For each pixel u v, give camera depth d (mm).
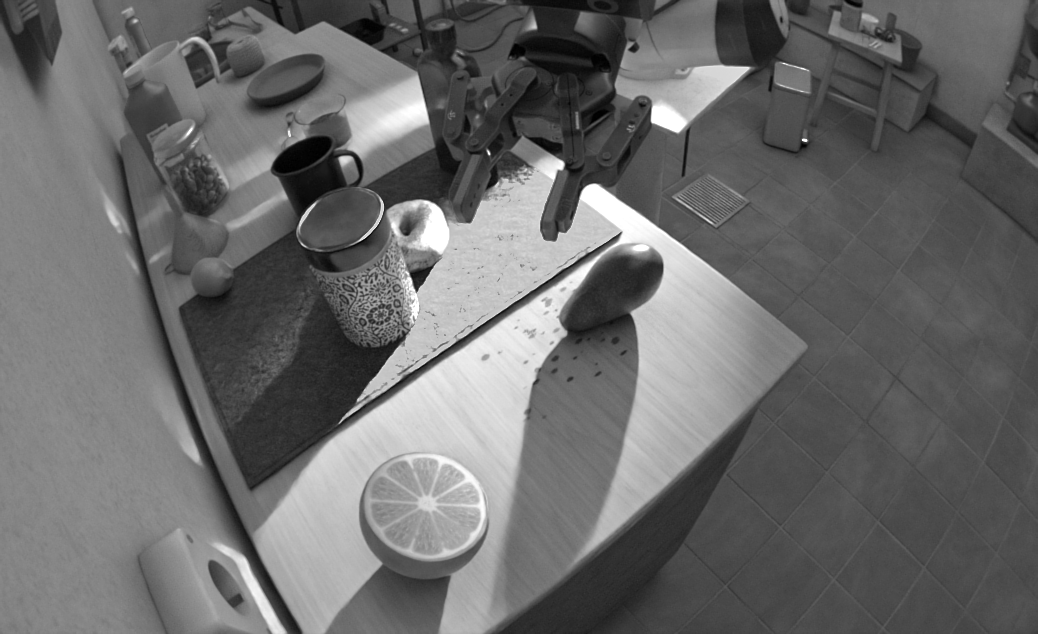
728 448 657
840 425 1353
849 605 1070
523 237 653
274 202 757
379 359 574
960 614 967
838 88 2282
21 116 407
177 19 2010
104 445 318
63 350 326
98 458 298
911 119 2018
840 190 1876
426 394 550
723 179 1951
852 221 1779
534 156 746
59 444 253
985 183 1775
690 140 2100
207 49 852
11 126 367
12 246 299
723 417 501
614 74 356
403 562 382
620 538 560
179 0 1956
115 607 210
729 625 1105
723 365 533
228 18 1592
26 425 223
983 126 1646
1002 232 1682
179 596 255
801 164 1975
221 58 1385
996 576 992
